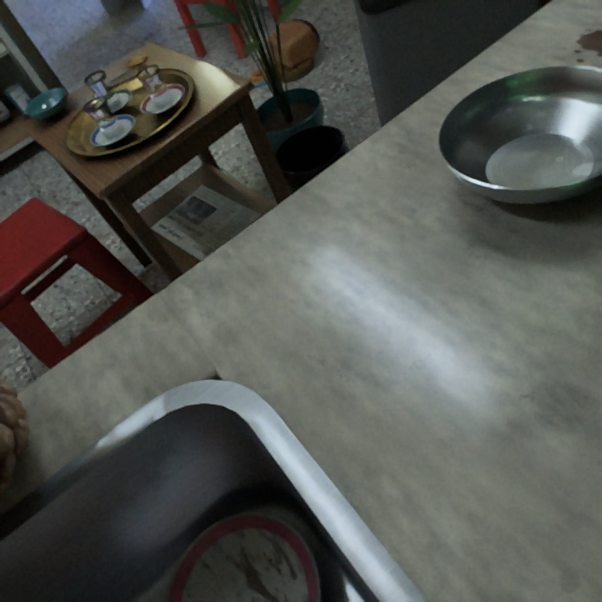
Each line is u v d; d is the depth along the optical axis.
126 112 1.284
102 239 1.977
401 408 0.278
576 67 0.347
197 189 1.665
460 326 0.298
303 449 0.278
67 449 0.329
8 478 0.297
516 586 0.217
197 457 0.354
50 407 0.355
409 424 0.272
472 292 0.309
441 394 0.276
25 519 0.304
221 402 0.312
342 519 0.251
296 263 0.368
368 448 0.270
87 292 1.811
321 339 0.321
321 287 0.347
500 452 0.250
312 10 2.619
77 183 1.531
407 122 0.427
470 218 0.344
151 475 0.340
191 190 1.682
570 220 0.319
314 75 2.238
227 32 2.769
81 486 0.313
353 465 0.267
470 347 0.288
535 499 0.234
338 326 0.323
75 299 1.807
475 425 0.261
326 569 0.365
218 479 0.376
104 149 1.203
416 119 0.425
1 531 0.304
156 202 1.699
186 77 1.263
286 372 0.314
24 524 0.304
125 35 3.181
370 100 2.001
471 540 0.232
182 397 0.323
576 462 0.238
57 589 0.343
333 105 2.058
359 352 0.307
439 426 0.266
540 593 0.213
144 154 1.139
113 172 1.131
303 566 0.354
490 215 0.341
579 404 0.253
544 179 0.339
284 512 0.398
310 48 2.211
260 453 0.344
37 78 2.373
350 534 0.246
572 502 0.229
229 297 0.367
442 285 0.318
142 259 1.774
